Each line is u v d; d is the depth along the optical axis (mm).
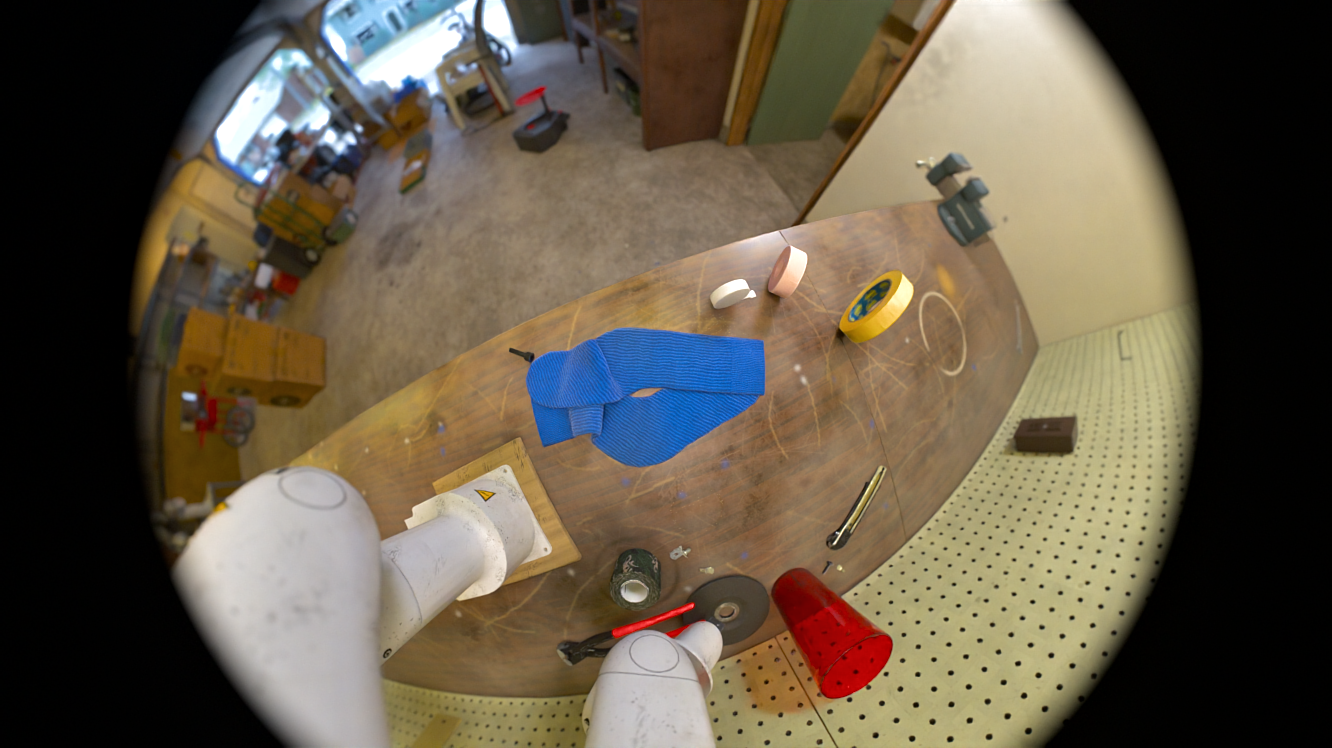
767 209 1457
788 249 295
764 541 279
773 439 305
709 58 949
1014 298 384
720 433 306
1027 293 368
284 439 1006
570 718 169
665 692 89
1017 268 379
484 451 292
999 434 292
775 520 284
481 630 233
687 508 287
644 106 1196
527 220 1405
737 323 334
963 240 385
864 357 330
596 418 271
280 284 1091
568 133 1593
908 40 726
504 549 195
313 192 1098
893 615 176
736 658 231
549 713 176
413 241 1387
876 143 666
